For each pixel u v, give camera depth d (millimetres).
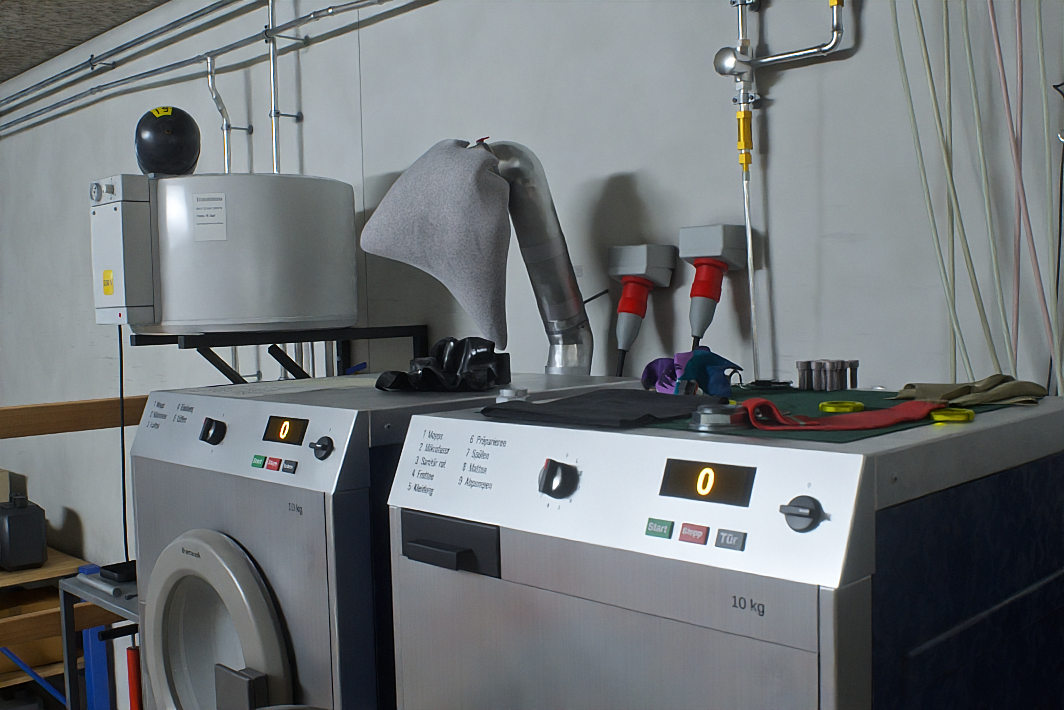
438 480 1478
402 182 2284
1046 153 1731
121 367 2678
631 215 2509
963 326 1965
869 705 1085
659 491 1216
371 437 1680
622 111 2511
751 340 2294
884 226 2065
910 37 2005
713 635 1141
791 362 2228
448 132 2950
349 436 1653
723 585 1128
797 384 2220
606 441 1296
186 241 2573
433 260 2271
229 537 1865
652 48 2439
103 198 2605
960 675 1230
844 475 1068
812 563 1060
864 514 1061
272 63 3380
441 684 1471
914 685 1134
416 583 1498
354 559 1666
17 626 2528
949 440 1188
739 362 2319
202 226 2565
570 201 2643
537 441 1375
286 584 1741
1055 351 1726
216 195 2561
